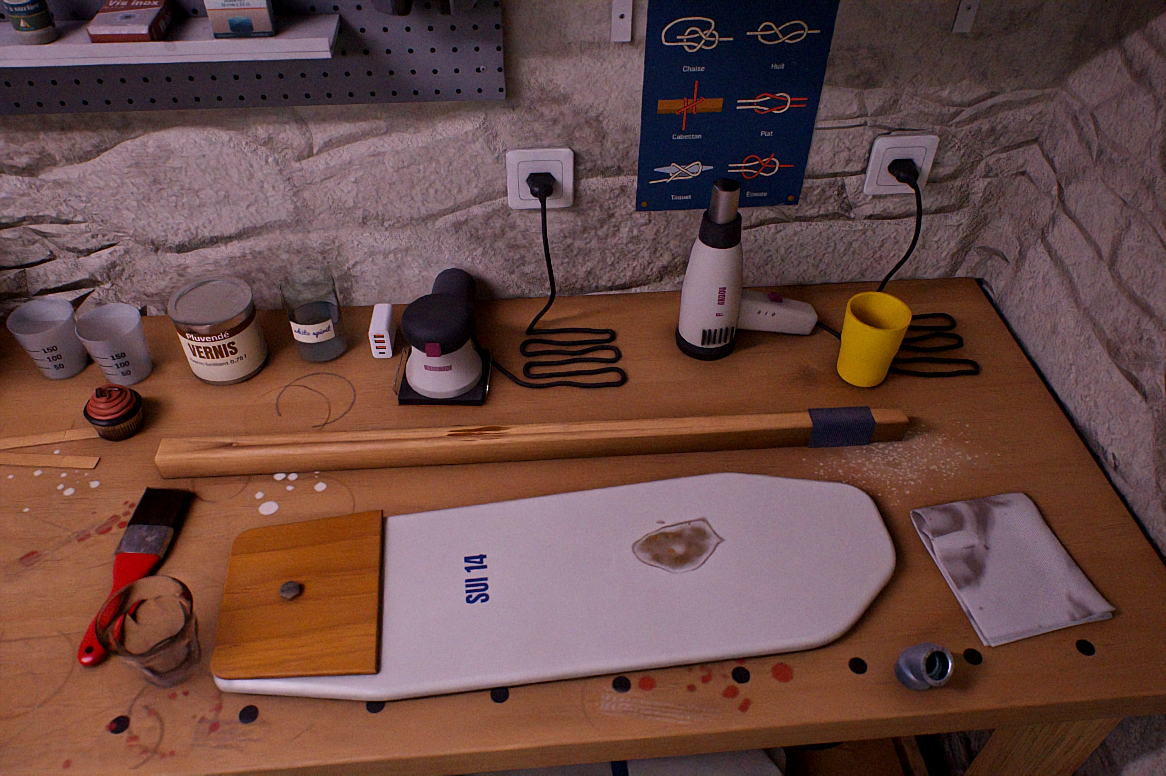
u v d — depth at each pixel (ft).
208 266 4.120
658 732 2.831
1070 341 3.906
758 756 4.628
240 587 3.078
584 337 4.185
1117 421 3.629
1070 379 3.921
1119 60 3.501
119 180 3.787
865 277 4.516
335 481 3.547
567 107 3.744
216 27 3.124
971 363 4.066
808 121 3.877
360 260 4.172
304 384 3.939
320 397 3.882
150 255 4.052
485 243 4.170
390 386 3.936
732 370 4.034
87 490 3.501
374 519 3.292
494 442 3.540
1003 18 3.650
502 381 3.966
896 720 2.903
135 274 4.114
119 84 3.430
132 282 4.142
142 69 3.398
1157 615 3.154
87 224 3.916
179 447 3.490
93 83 3.418
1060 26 3.696
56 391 3.890
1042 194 4.050
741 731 2.855
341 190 3.914
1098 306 3.707
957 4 3.593
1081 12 3.663
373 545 3.210
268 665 2.872
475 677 2.883
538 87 3.673
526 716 2.863
